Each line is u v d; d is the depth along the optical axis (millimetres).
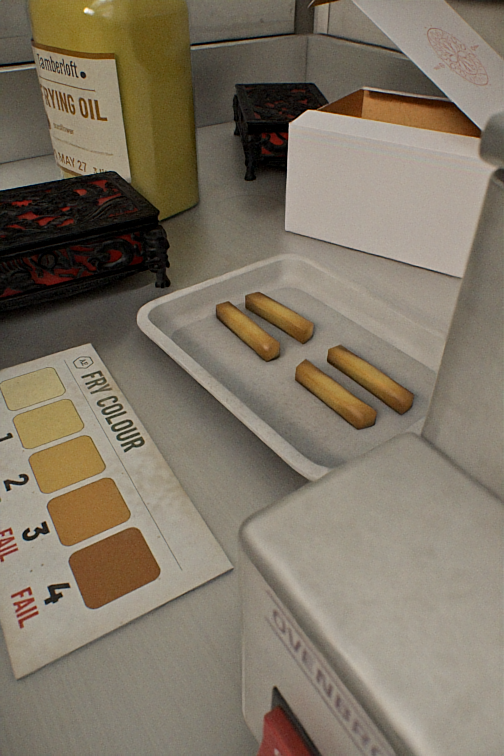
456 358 142
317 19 867
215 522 294
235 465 324
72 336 420
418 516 140
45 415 352
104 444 333
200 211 596
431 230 480
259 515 141
